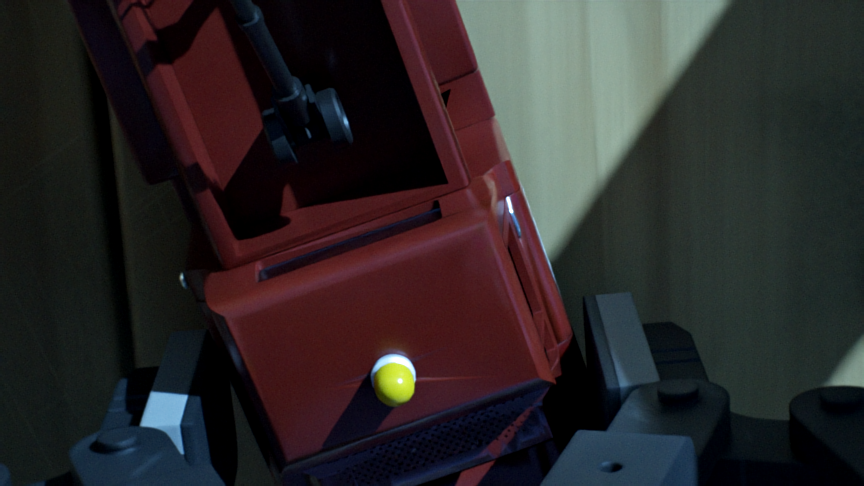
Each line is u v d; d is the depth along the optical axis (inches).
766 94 11.10
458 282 9.36
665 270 11.42
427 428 10.16
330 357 9.44
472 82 10.58
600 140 11.12
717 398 8.97
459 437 10.20
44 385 11.39
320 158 10.07
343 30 9.85
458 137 10.53
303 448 9.61
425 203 9.72
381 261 9.32
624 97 11.04
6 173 10.94
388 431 9.63
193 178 9.61
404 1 9.41
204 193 9.64
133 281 11.22
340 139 9.50
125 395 10.19
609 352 9.74
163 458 8.88
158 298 11.25
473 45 10.88
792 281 11.50
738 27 10.95
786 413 11.79
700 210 11.31
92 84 10.86
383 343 9.43
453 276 9.35
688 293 11.48
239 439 11.60
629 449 8.06
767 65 11.04
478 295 9.39
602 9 10.86
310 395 9.50
